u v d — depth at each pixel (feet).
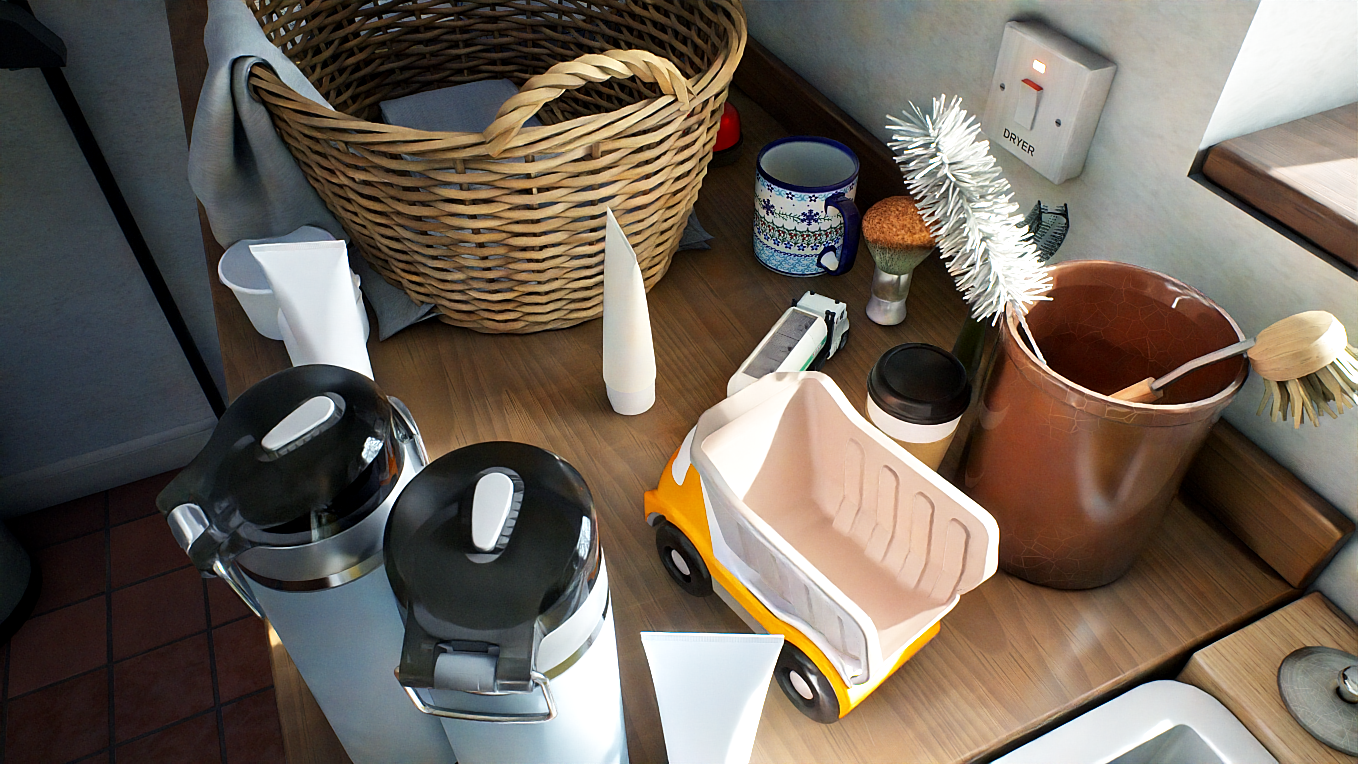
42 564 5.699
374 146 2.004
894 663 1.676
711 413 1.660
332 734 1.761
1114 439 1.655
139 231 5.022
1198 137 1.931
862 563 1.738
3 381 5.384
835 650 1.618
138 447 6.024
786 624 1.693
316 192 2.605
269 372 2.488
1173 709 1.822
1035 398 1.710
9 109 4.533
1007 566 1.991
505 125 1.909
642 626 1.924
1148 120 2.031
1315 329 1.561
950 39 2.536
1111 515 1.792
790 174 2.841
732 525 1.634
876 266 2.530
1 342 5.236
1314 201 1.764
